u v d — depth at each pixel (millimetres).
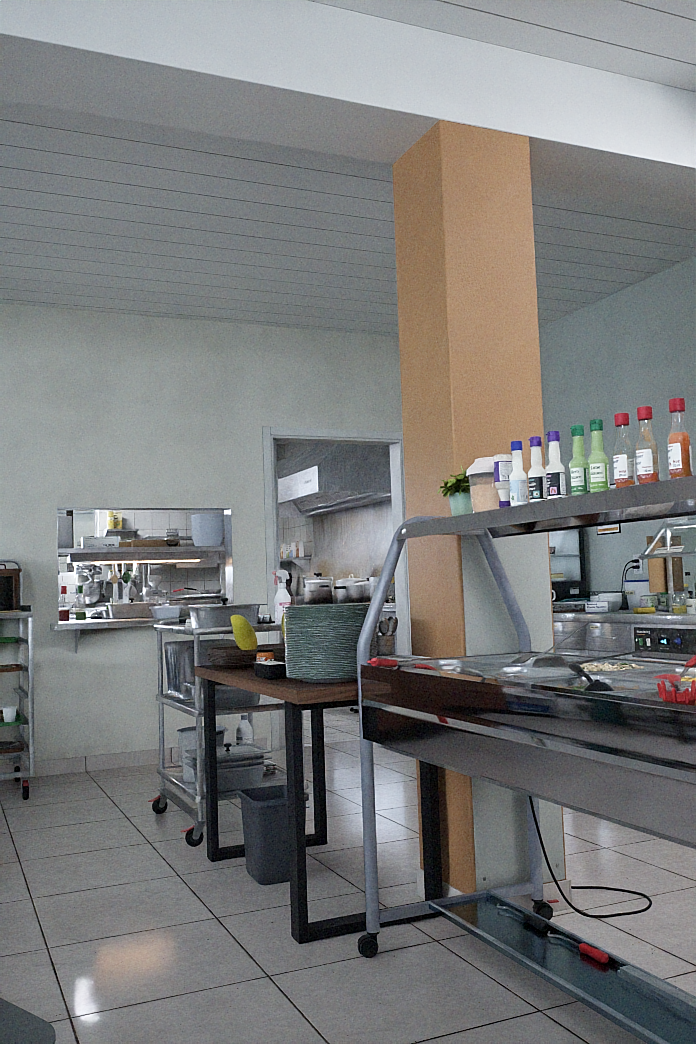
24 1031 1625
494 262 3084
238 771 4009
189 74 2735
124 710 5797
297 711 2824
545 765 1882
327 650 2882
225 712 3939
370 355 6684
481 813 2895
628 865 3426
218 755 4002
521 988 2420
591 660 2521
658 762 1588
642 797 1623
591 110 3302
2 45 2560
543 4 2944
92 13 2608
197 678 3916
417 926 2887
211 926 2951
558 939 2466
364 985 2472
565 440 6400
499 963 2584
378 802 4571
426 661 2733
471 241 3054
